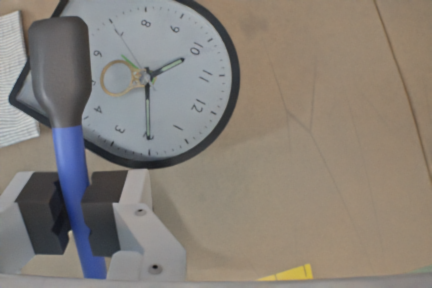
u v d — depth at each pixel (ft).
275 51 0.783
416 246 0.736
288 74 0.779
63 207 0.342
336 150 0.764
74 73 0.285
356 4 0.759
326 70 0.768
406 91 0.748
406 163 0.742
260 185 0.785
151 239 0.241
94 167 0.833
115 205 0.284
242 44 0.793
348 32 0.761
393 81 0.747
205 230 0.800
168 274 0.213
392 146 0.747
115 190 0.302
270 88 0.784
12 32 0.830
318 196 0.768
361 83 0.757
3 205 0.298
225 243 0.794
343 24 0.763
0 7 0.869
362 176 0.756
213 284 0.175
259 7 0.788
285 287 0.166
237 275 0.789
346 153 0.761
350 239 0.757
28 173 0.341
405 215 0.740
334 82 0.766
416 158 0.738
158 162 0.647
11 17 0.834
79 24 0.280
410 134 0.741
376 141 0.752
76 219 0.328
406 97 0.744
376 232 0.749
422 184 0.736
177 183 0.809
